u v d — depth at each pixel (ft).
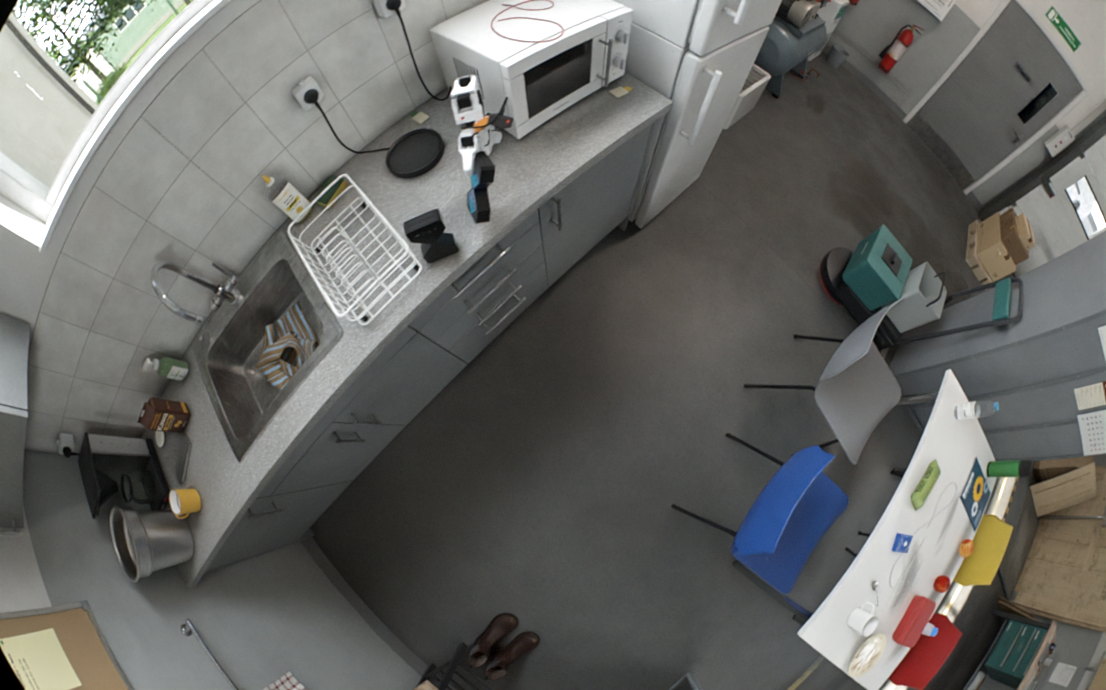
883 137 7.076
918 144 7.188
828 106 7.202
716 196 6.288
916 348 4.893
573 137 3.051
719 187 6.341
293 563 3.977
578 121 3.103
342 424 3.253
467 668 4.346
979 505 2.543
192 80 1.177
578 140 3.042
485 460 5.219
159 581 1.631
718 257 5.984
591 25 2.332
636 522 4.999
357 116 2.732
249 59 1.465
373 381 3.208
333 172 3.004
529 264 4.137
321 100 2.292
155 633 1.111
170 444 2.335
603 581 4.778
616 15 2.386
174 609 1.572
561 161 2.981
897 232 6.261
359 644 3.692
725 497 5.060
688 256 5.981
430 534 4.931
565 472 5.184
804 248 6.065
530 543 4.927
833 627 2.413
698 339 5.645
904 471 4.699
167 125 1.223
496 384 5.485
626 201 4.994
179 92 1.145
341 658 3.183
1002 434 3.087
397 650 4.165
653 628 4.557
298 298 3.293
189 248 2.060
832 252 5.704
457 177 2.951
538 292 5.120
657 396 5.440
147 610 1.215
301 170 2.665
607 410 5.395
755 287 5.860
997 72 3.101
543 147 3.022
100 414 1.616
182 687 0.916
